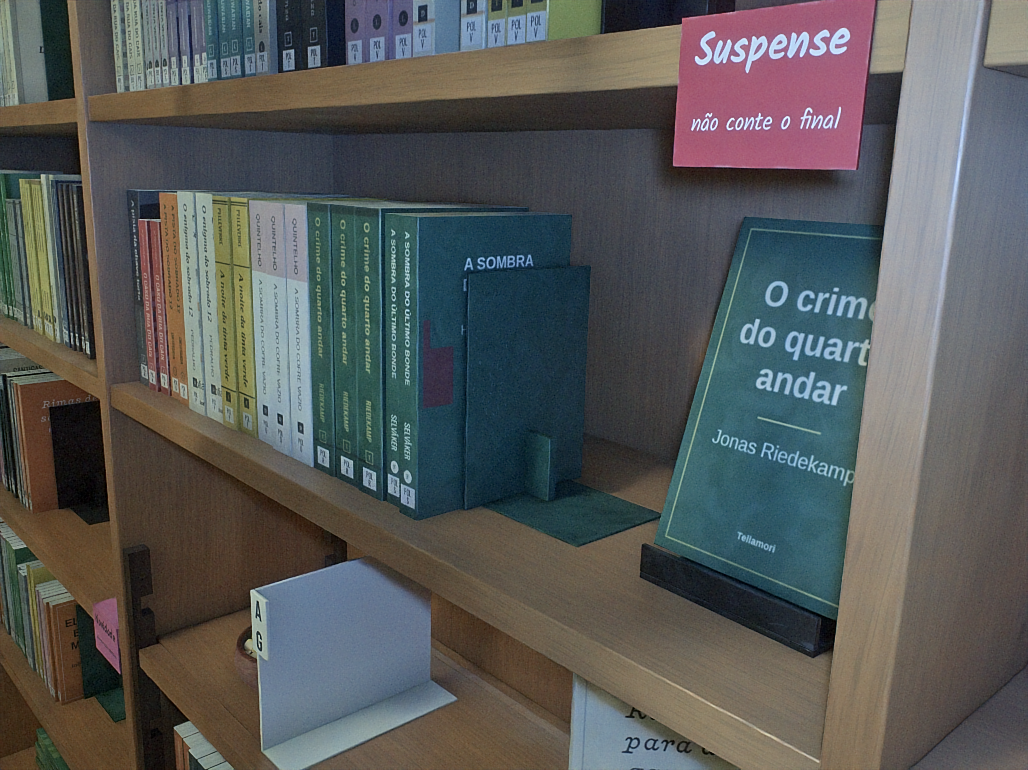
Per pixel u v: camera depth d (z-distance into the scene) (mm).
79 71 921
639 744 669
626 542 608
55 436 1443
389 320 635
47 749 1779
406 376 620
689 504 557
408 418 625
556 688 947
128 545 1046
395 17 584
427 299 604
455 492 654
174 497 1072
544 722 938
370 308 646
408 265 601
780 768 400
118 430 1013
